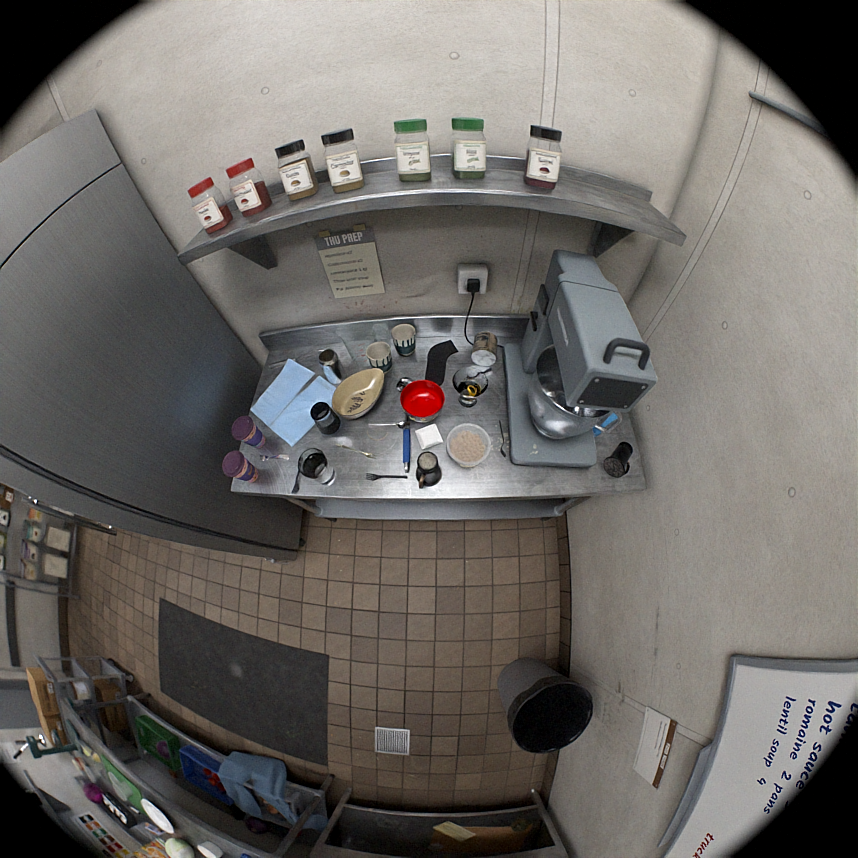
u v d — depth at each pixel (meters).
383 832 0.661
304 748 1.089
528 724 0.915
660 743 0.336
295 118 0.340
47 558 1.216
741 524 0.358
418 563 1.559
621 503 0.917
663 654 0.515
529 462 0.773
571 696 0.904
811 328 0.140
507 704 0.924
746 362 0.338
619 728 0.555
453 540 1.592
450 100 0.322
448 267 0.772
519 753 1.003
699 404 0.518
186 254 0.466
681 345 0.560
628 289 0.730
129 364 0.512
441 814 0.735
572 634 1.163
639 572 0.748
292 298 0.871
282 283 0.808
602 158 0.375
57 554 1.483
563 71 0.197
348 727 1.169
